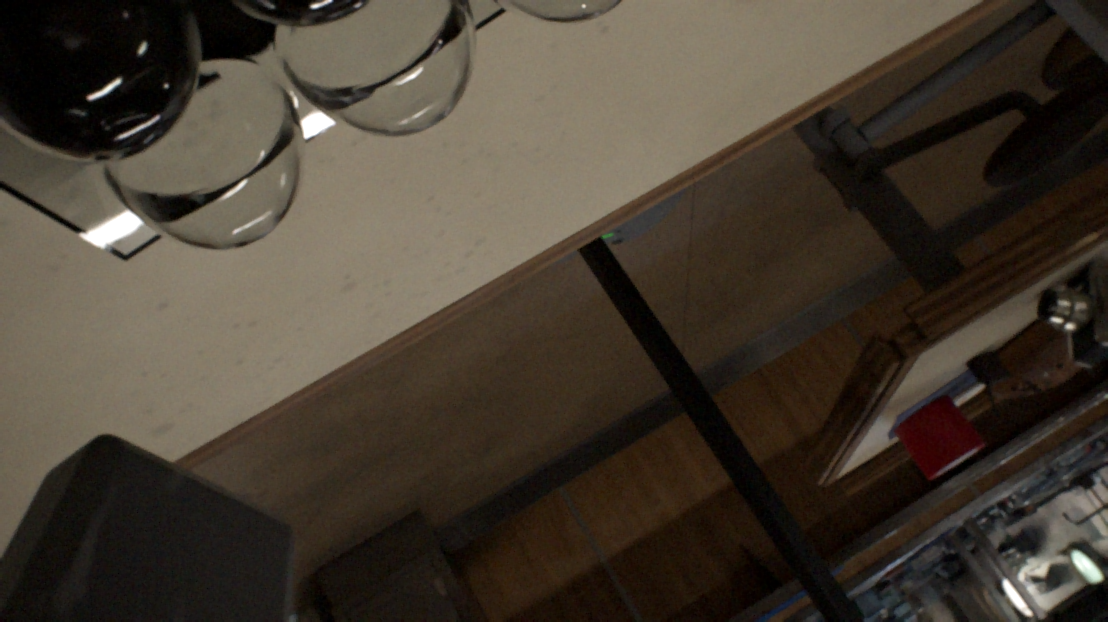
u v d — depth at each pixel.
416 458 3.035
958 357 1.579
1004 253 1.390
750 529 3.650
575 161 0.475
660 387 3.776
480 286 0.529
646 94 0.460
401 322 0.515
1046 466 3.821
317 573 3.385
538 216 0.500
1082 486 8.067
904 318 3.888
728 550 3.630
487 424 3.119
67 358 0.394
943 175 3.481
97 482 0.083
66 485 0.082
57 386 0.406
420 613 3.261
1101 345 1.430
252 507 0.092
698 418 1.721
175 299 0.400
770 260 3.257
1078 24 0.933
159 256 0.374
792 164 2.713
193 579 0.084
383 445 2.816
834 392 3.806
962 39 2.629
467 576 3.676
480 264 0.509
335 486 2.877
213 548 0.087
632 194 0.534
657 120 0.484
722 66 0.475
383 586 3.301
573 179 0.488
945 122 2.029
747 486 1.666
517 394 3.042
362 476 2.924
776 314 3.794
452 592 3.275
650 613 3.575
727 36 0.456
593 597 3.611
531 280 2.453
